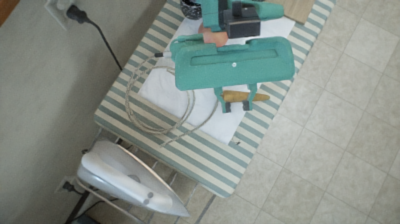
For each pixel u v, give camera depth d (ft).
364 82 5.930
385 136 5.748
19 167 2.954
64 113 3.207
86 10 2.624
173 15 3.062
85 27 2.742
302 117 5.809
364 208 5.522
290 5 3.037
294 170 5.637
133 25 3.618
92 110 3.812
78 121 3.612
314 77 5.946
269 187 5.584
